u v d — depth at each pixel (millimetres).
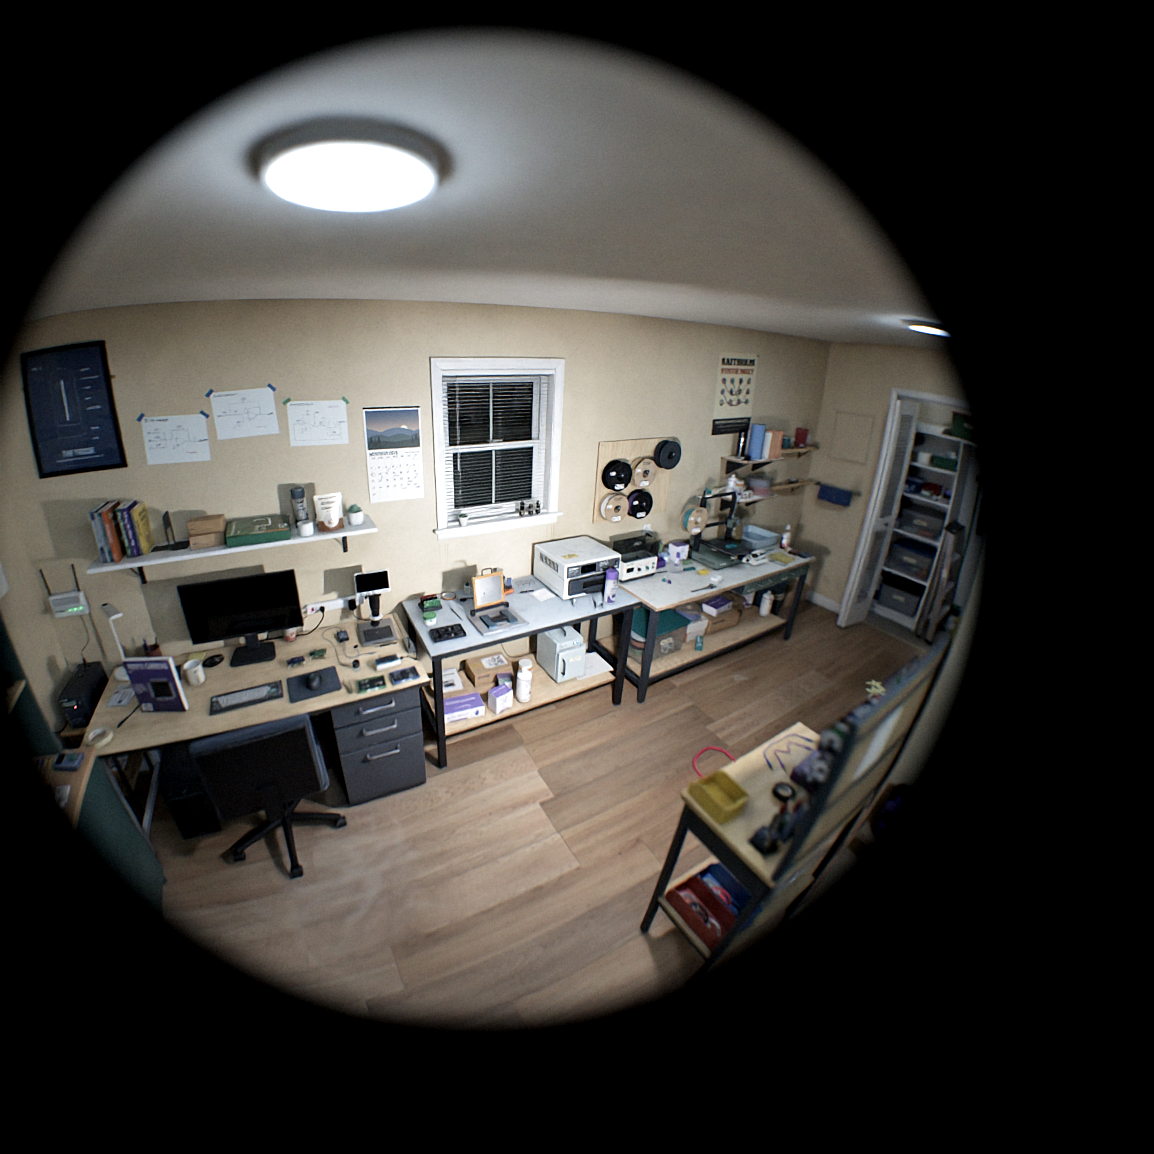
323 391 2105
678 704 2844
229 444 2007
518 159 682
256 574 2068
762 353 3220
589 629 3348
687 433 3140
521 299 2160
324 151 582
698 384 3043
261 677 2024
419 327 2189
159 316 1728
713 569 3061
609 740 2578
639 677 3126
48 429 1658
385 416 2257
